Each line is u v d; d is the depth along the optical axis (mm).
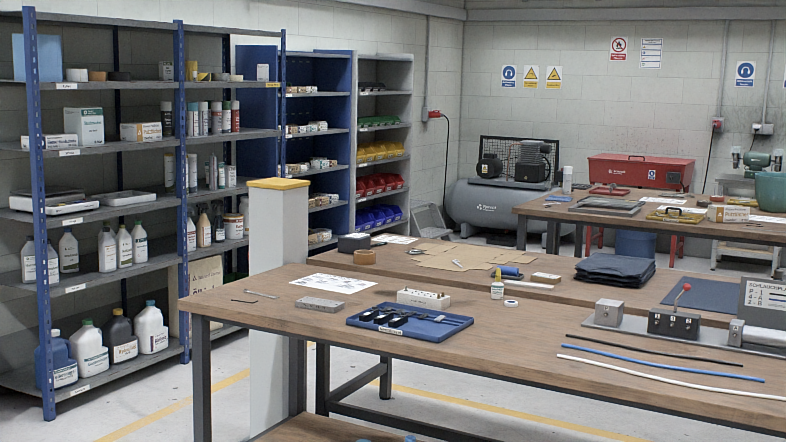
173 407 4422
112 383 4731
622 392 2392
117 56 4941
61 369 4299
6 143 4309
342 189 6820
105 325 4672
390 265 3786
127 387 4678
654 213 5349
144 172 5277
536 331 2874
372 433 3629
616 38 8488
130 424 4200
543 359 2595
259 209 3785
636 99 8486
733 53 8000
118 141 4575
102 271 4496
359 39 7361
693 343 2770
